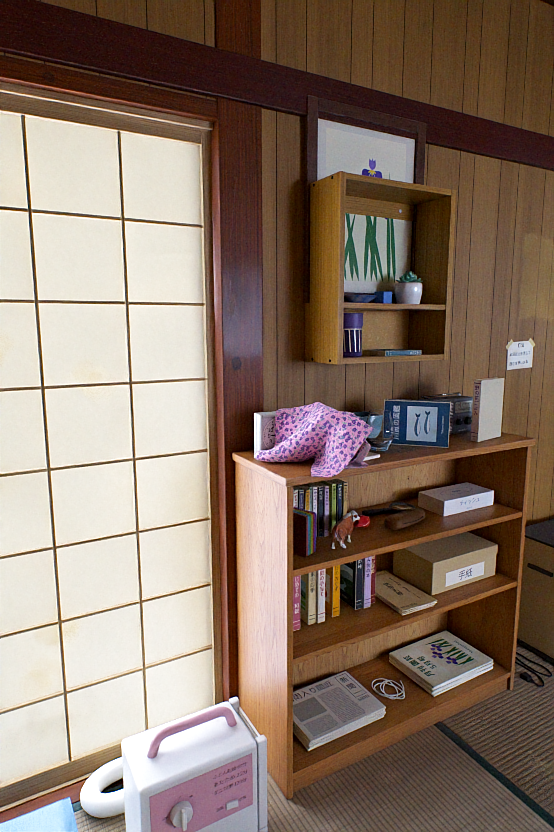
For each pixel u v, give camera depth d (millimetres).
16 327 1270
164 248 1413
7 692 1376
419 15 1644
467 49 1753
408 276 1634
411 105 1649
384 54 1602
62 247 1294
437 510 1713
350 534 1489
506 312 2019
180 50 1296
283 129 1478
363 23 1553
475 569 1765
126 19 1250
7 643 1359
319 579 1506
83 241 1315
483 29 1774
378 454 1464
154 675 1571
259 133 1438
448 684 1734
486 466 1847
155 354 1441
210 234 1451
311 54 1488
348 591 1619
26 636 1380
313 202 1506
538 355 2145
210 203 1440
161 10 1284
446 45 1709
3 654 1358
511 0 1816
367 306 1492
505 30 1821
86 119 1267
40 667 1408
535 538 2009
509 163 1918
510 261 1991
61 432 1352
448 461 1948
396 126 1627
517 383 2106
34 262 1257
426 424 1581
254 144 1435
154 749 1196
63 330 1321
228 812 1225
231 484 1544
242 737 1256
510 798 1420
